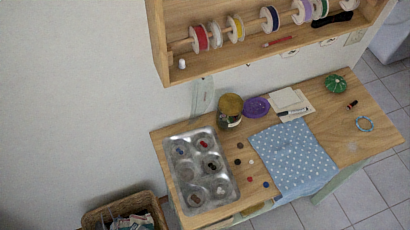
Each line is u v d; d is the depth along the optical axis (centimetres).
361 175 192.6
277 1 81.3
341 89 120.1
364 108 119.3
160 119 107.3
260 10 79.2
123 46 74.6
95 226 142.0
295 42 87.1
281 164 106.2
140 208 151.5
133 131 106.9
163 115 106.0
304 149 109.3
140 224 134.8
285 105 115.6
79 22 64.8
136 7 67.2
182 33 77.6
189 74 80.1
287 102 116.6
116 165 122.1
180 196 97.1
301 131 112.5
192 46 76.8
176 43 72.3
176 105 104.1
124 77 83.4
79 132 95.5
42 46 66.0
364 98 121.6
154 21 62.7
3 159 91.9
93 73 77.9
